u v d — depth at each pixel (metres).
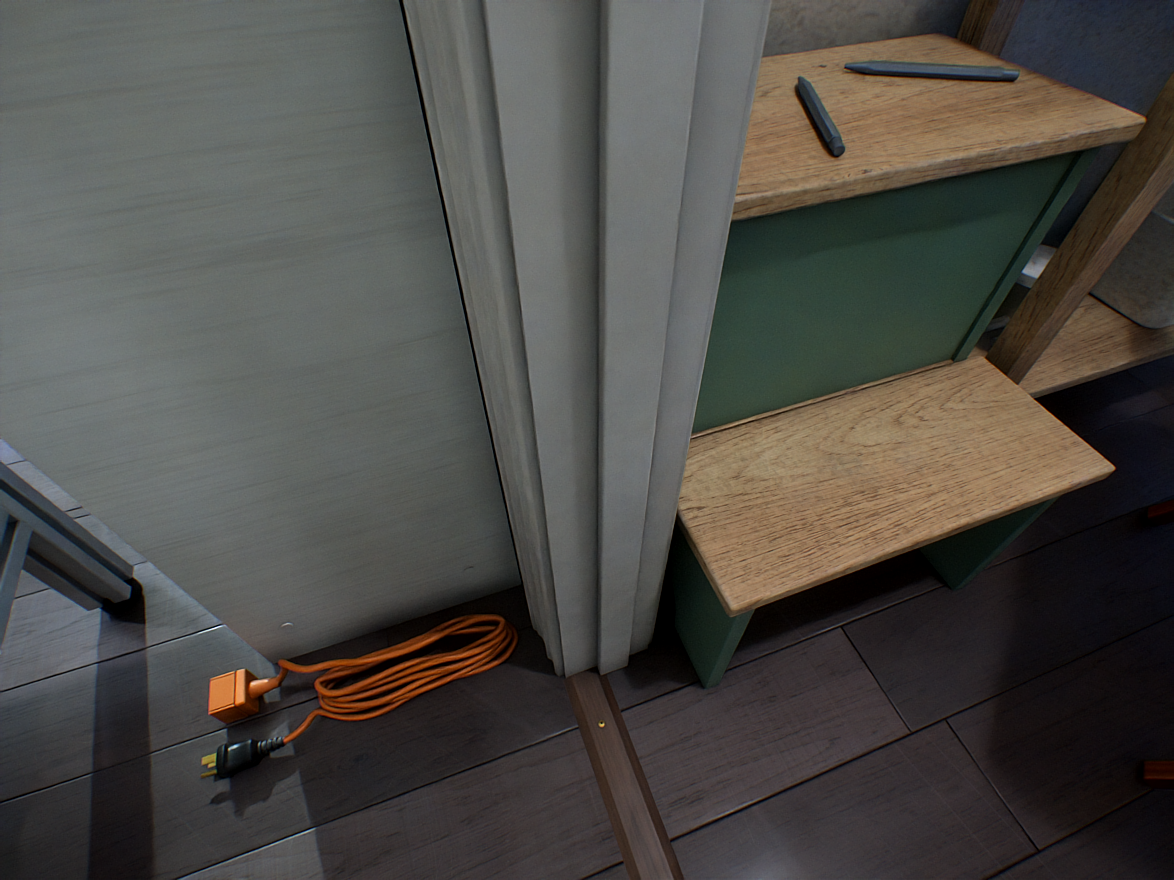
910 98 0.465
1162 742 0.600
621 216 0.237
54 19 0.236
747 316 0.466
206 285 0.335
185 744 0.609
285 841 0.553
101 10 0.239
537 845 0.550
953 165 0.405
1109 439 0.865
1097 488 0.808
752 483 0.521
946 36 0.565
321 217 0.330
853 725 0.615
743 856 0.543
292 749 0.606
